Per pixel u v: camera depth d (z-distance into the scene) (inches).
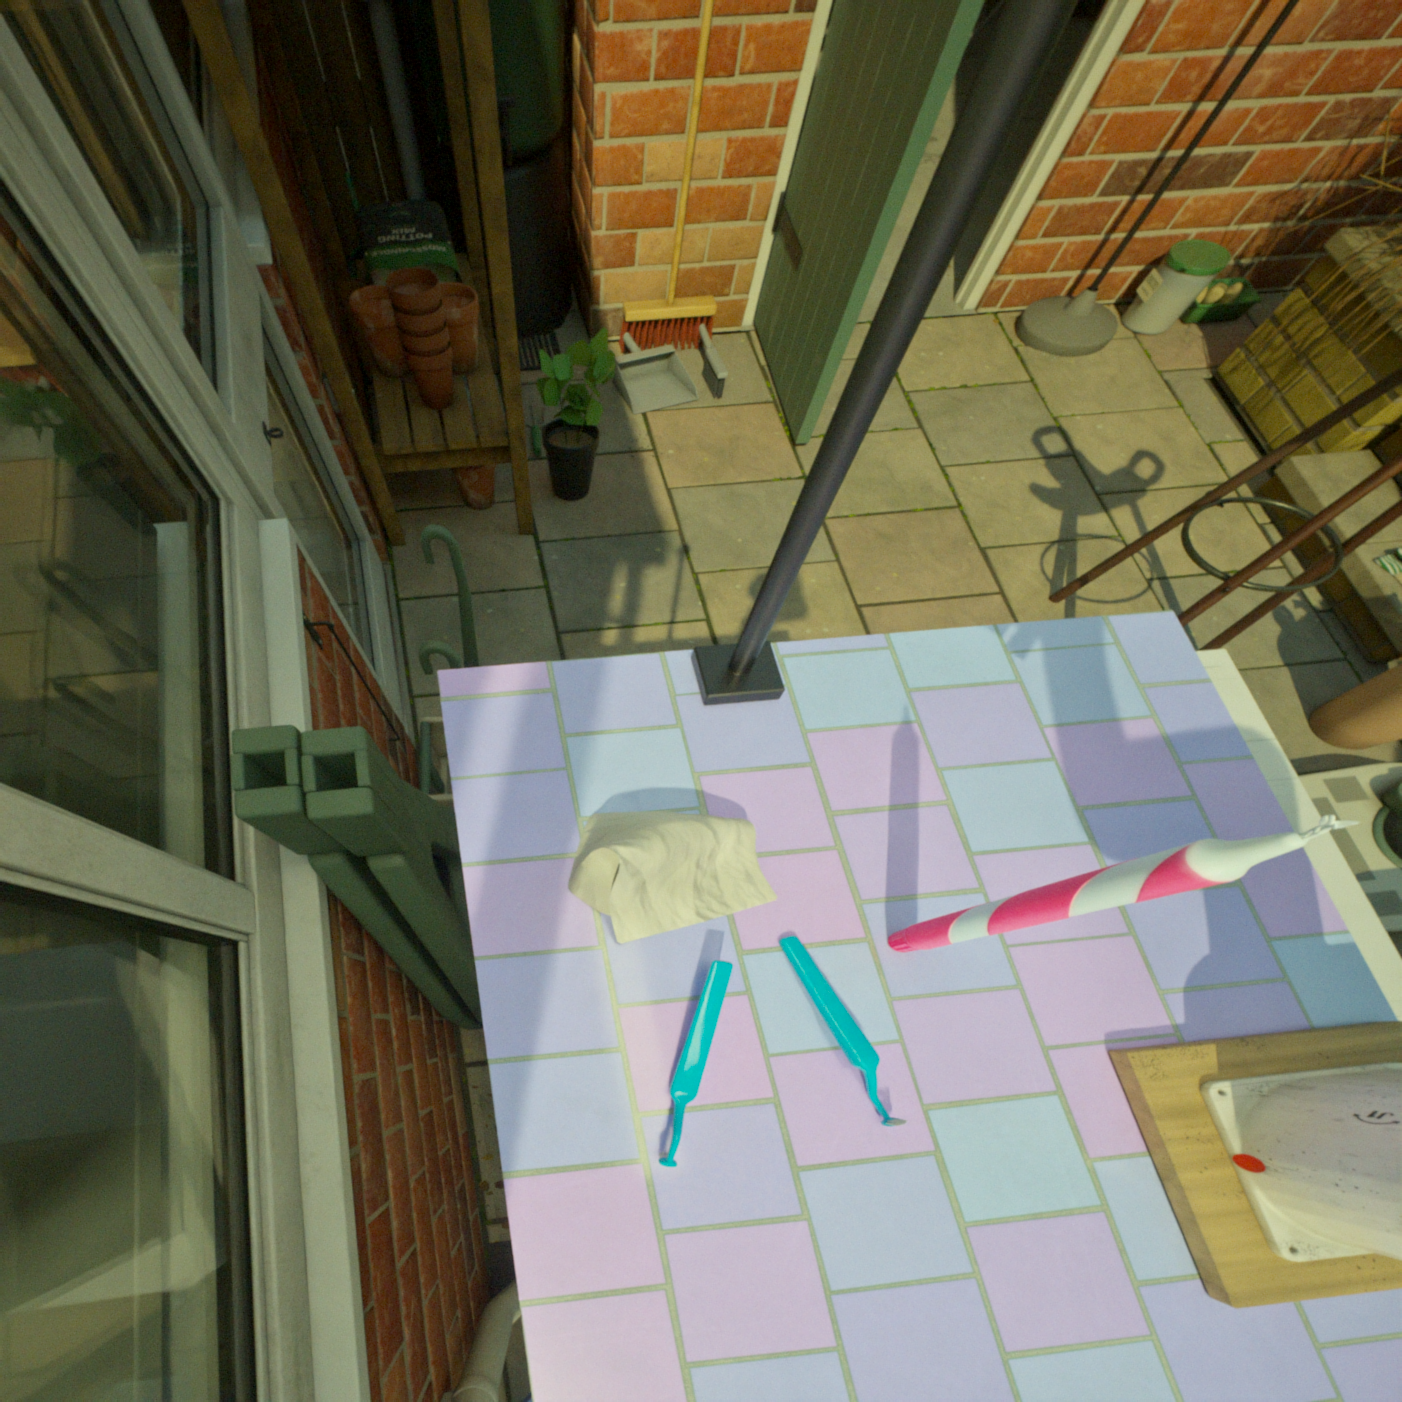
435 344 44.23
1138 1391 10.34
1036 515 58.99
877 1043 11.96
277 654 26.06
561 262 61.53
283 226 34.58
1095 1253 10.93
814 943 12.52
